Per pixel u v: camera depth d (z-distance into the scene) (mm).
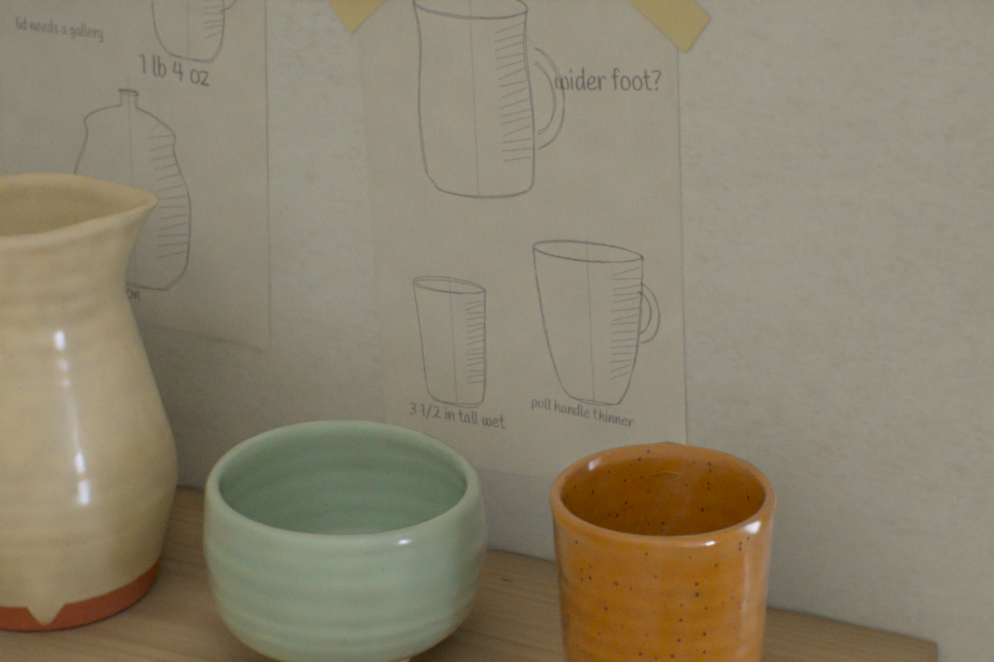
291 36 988
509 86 946
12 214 981
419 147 975
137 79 1031
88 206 974
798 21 881
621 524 886
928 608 935
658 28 907
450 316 995
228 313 1049
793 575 958
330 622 869
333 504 970
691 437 960
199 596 985
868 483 929
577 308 965
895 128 877
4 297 910
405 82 968
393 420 1026
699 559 810
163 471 963
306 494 966
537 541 1012
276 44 992
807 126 893
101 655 940
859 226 896
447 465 936
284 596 869
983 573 919
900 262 893
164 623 964
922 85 867
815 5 876
